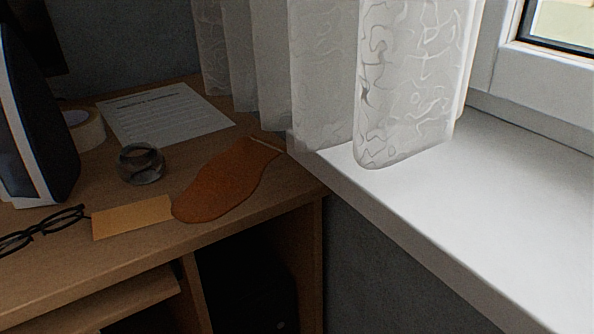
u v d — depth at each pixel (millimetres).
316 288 809
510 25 511
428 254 380
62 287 478
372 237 644
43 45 715
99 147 757
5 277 493
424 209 408
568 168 462
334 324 890
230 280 866
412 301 605
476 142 517
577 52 470
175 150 740
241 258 919
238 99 447
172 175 671
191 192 623
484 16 514
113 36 968
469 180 447
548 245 361
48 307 475
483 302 339
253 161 695
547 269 338
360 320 774
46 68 734
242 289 844
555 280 328
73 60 945
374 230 632
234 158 703
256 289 843
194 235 547
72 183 641
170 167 692
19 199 591
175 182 654
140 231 557
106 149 750
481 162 477
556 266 340
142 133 797
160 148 748
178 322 1159
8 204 616
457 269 353
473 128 548
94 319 540
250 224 591
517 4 497
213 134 788
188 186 631
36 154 549
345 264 753
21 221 582
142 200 613
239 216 578
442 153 496
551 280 328
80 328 529
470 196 423
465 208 407
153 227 563
